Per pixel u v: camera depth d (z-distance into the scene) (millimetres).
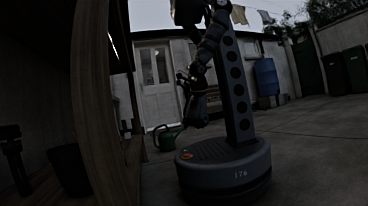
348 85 2366
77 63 167
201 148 702
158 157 1357
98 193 159
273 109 3145
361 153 423
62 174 231
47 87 639
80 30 169
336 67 2383
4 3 139
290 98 4380
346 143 607
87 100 168
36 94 522
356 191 249
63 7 336
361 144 492
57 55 624
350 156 467
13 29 264
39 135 501
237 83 630
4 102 278
